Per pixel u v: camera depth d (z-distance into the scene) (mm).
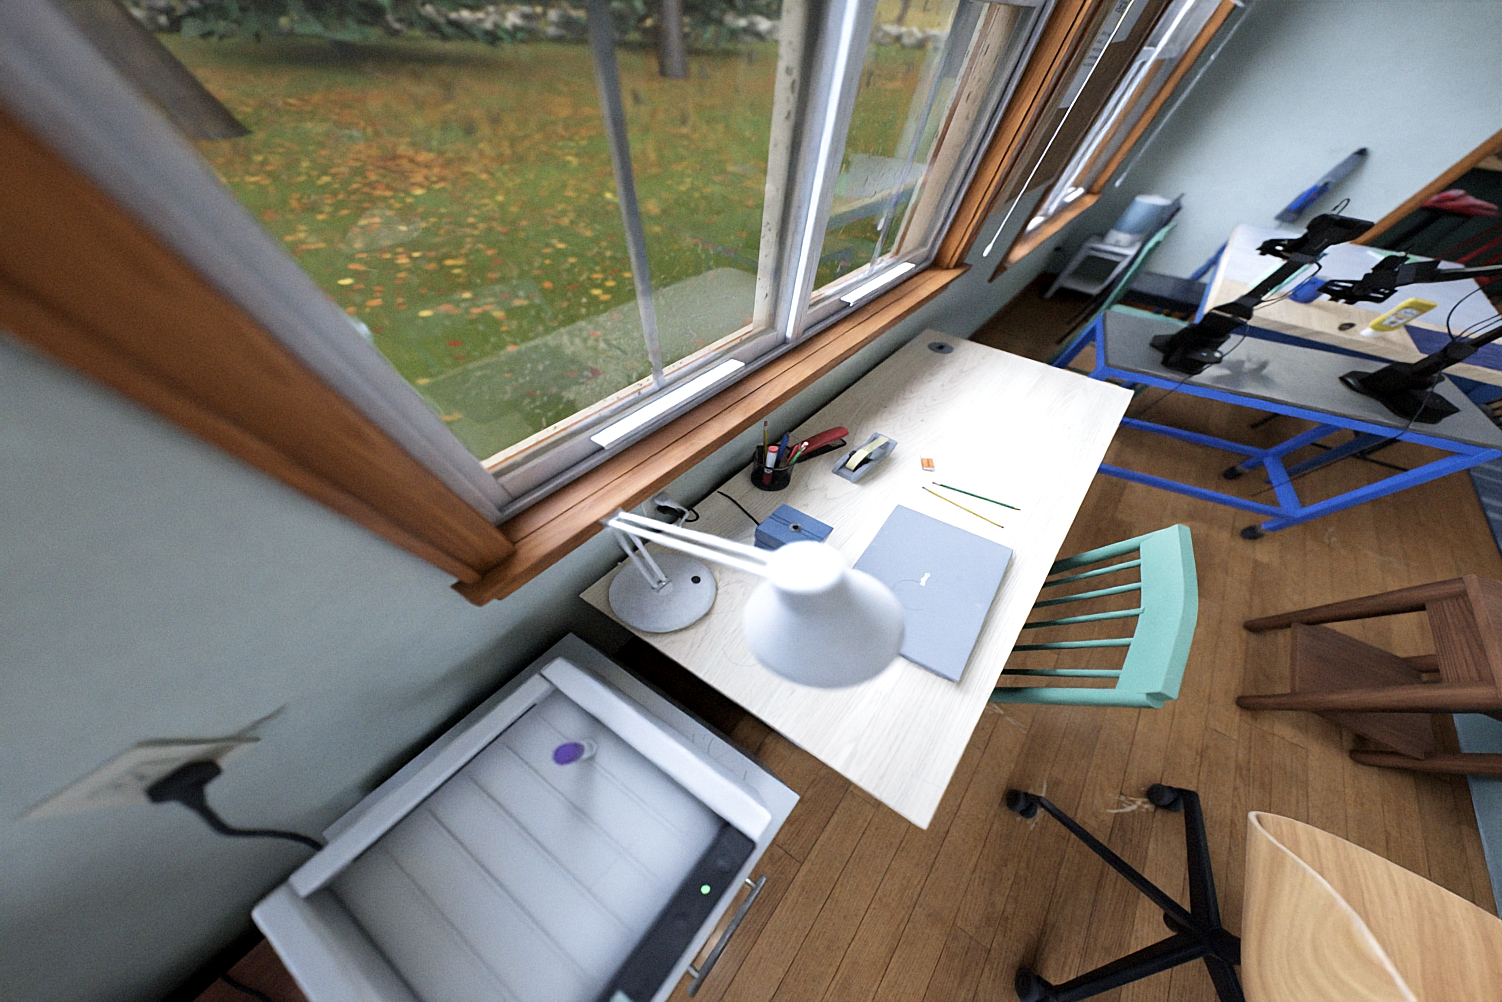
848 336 930
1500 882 937
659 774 532
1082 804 1119
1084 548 1668
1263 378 1331
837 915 959
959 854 1040
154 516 260
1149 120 2221
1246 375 1337
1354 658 1269
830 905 970
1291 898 591
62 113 182
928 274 1174
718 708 1227
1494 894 937
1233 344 1468
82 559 249
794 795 649
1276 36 2066
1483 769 1009
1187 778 1170
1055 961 929
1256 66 2155
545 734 555
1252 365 1380
